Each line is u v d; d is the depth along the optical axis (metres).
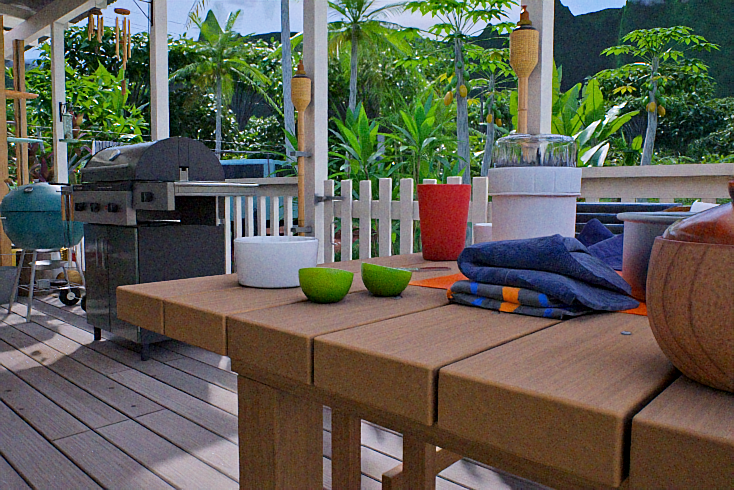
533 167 0.609
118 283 2.963
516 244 0.462
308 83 2.864
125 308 0.563
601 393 0.265
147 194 2.625
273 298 0.511
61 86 5.407
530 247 0.450
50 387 2.477
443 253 0.814
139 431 2.021
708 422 0.230
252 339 0.418
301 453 0.616
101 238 3.045
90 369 2.740
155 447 1.893
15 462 1.769
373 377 0.337
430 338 0.368
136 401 2.317
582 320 0.424
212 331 0.455
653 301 0.285
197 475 1.704
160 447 1.893
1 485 1.624
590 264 0.473
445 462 1.414
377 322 0.415
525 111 2.060
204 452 1.858
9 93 5.280
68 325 3.676
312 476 0.630
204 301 0.495
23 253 3.948
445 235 0.809
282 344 0.394
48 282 3.920
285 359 0.393
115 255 2.970
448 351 0.337
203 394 2.410
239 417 0.631
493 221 0.660
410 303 0.490
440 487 1.642
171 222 3.550
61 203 3.436
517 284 0.450
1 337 3.342
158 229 2.897
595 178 1.987
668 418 0.234
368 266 0.515
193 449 1.879
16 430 2.013
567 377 0.288
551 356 0.327
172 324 0.499
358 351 0.345
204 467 1.756
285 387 0.572
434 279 0.629
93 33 4.806
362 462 1.798
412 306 0.477
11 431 2.004
